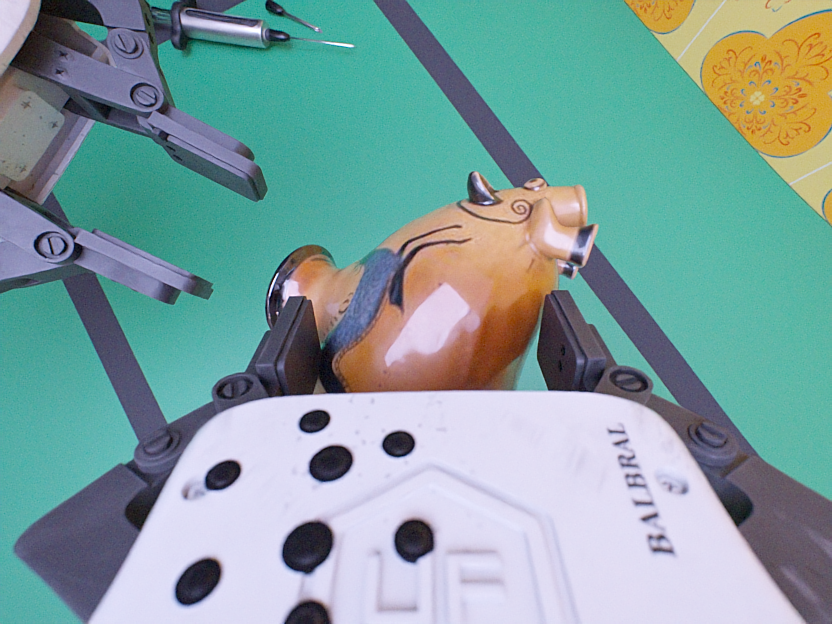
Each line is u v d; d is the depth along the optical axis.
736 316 0.535
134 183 0.578
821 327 0.531
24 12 0.143
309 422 0.087
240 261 0.556
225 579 0.064
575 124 0.586
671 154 0.576
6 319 0.546
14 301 0.550
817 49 0.484
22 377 0.532
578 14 0.618
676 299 0.540
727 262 0.548
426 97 0.596
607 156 0.577
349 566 0.065
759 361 0.525
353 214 0.566
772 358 0.525
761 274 0.545
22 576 0.494
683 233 0.556
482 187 0.157
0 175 0.163
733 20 0.523
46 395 0.528
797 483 0.099
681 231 0.556
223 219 0.567
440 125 0.588
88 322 0.544
